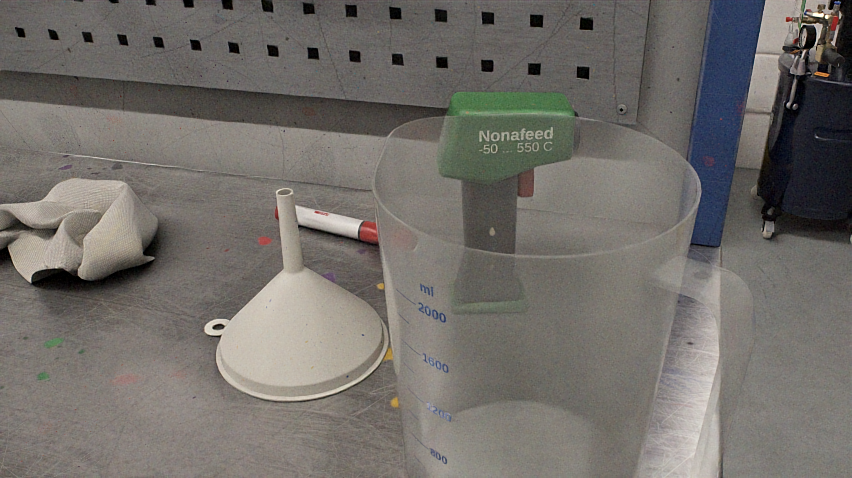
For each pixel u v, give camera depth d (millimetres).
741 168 2793
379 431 494
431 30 650
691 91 635
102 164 844
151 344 576
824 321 2032
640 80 620
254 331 533
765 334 1993
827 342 1960
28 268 665
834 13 2076
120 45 747
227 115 778
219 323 591
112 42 748
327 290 544
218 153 804
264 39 699
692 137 627
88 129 838
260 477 465
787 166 2283
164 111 798
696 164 636
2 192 793
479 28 637
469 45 647
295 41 691
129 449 487
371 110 728
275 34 694
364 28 666
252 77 722
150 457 481
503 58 644
